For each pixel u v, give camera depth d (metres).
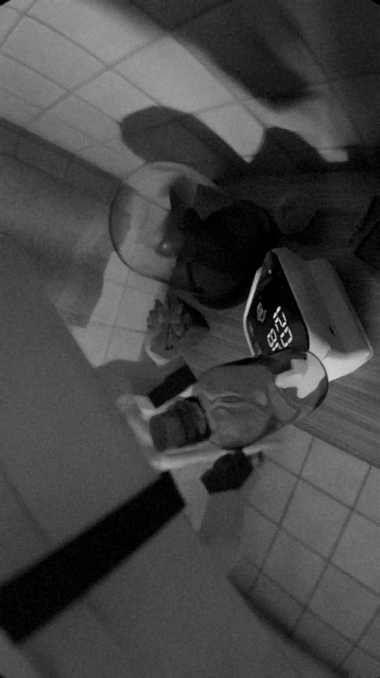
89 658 0.070
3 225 0.530
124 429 0.103
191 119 0.404
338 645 0.950
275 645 0.098
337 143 0.355
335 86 0.269
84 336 0.785
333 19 0.197
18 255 0.107
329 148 0.371
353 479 1.031
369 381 0.331
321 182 0.396
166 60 0.302
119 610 0.078
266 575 1.183
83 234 0.609
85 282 0.642
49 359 0.098
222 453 0.949
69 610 0.073
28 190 0.515
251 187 0.473
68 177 0.656
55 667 0.063
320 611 1.020
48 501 0.081
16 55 0.339
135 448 0.102
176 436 0.125
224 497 0.131
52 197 0.543
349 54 0.226
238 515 0.123
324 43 0.224
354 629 0.931
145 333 0.908
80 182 0.676
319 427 0.360
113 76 0.351
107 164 0.659
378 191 0.346
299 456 1.171
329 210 0.385
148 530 0.089
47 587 0.063
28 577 0.062
